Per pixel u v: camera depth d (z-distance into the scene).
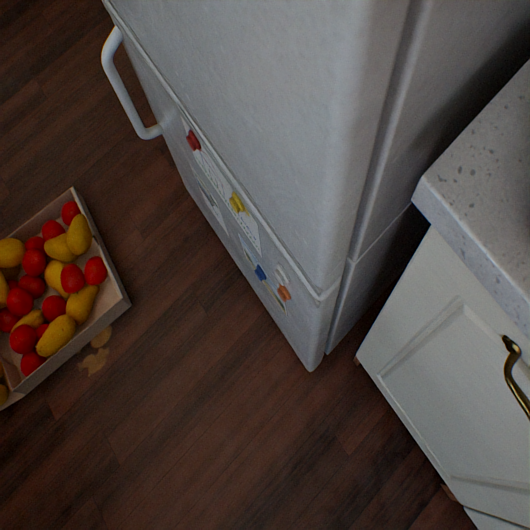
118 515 1.100
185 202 1.333
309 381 1.164
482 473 0.697
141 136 0.963
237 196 0.646
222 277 1.259
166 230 1.311
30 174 1.393
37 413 1.183
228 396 1.166
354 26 0.204
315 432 1.128
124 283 1.272
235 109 0.425
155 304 1.249
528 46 0.514
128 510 1.102
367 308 1.126
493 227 0.347
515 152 0.364
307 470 1.104
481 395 0.542
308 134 0.306
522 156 0.363
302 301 0.664
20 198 1.370
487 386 0.514
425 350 0.622
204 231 1.303
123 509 1.104
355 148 0.296
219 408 1.158
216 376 1.182
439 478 1.081
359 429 1.124
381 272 0.855
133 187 1.358
